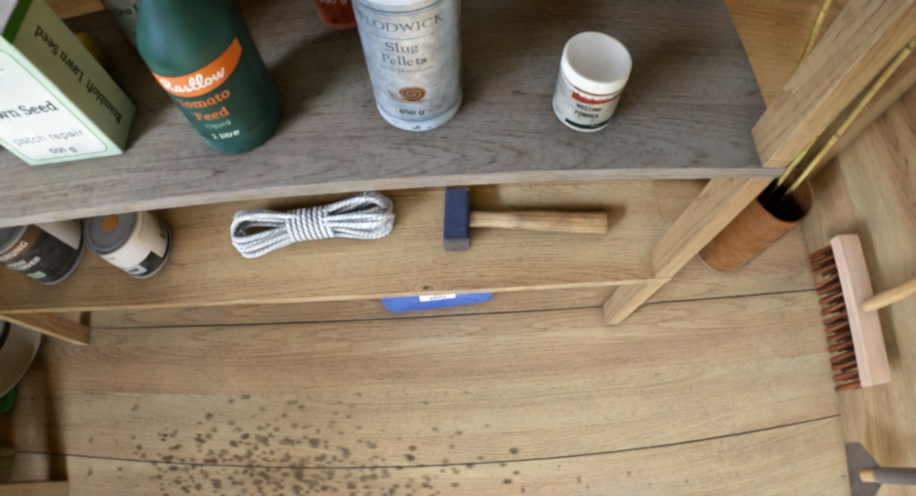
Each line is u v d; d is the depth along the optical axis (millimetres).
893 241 887
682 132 496
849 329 941
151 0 319
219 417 1079
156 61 353
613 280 824
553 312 1154
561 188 875
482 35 534
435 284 824
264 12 552
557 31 536
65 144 463
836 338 928
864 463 844
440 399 1095
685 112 504
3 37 317
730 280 1174
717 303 1157
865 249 977
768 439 1055
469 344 1132
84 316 1150
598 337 1135
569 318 1149
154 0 319
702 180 1258
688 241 685
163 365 1114
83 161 493
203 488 1028
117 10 451
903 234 857
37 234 724
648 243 844
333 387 1103
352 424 1078
